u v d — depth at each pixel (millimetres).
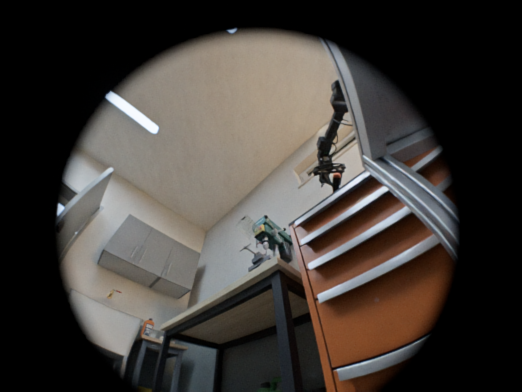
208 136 2162
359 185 592
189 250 2287
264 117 2042
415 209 254
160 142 2168
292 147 2293
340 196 620
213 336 1166
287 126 2117
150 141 2148
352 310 406
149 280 1841
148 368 1467
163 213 2718
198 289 2193
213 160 2373
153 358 1558
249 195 2642
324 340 414
